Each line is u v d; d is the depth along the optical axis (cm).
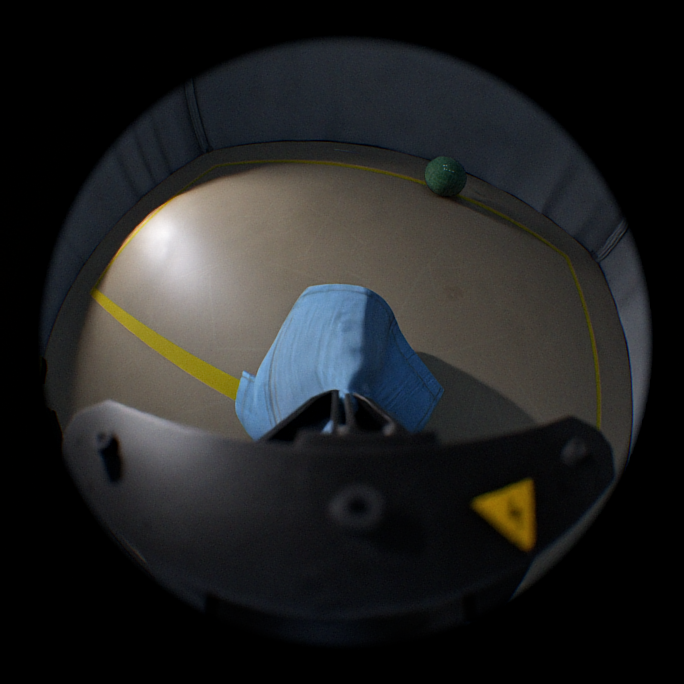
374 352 12.6
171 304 25.5
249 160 49.1
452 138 41.8
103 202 30.7
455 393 21.5
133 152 29.5
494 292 27.8
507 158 37.5
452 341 24.1
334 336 12.9
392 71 26.0
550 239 38.5
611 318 29.0
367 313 16.3
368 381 11.0
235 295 26.1
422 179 42.8
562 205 38.3
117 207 39.0
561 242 39.4
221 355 22.6
